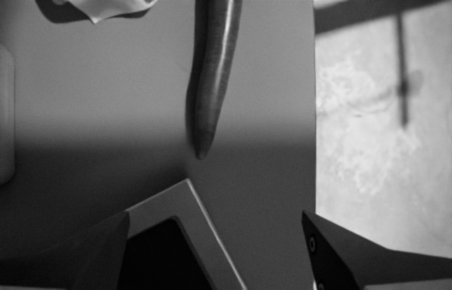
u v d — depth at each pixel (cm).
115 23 27.4
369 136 111.6
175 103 27.0
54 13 27.4
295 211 26.7
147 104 27.0
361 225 109.9
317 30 113.4
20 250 26.2
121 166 26.7
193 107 27.0
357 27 113.7
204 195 26.7
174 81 27.1
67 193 26.5
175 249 23.6
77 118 26.9
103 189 26.6
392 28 113.8
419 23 114.1
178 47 27.3
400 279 8.4
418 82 112.8
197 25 27.4
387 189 110.7
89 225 26.4
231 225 26.5
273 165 26.8
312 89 27.2
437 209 110.4
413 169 111.1
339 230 11.7
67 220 26.4
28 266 8.8
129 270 23.5
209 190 26.7
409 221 110.1
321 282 11.3
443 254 109.6
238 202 26.6
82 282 8.7
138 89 27.1
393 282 8.3
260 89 27.2
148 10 27.4
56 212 26.4
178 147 26.8
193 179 26.7
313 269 12.3
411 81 112.8
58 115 26.9
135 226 25.2
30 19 27.3
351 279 8.7
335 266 10.0
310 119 27.1
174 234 23.7
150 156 26.8
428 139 111.8
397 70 113.0
